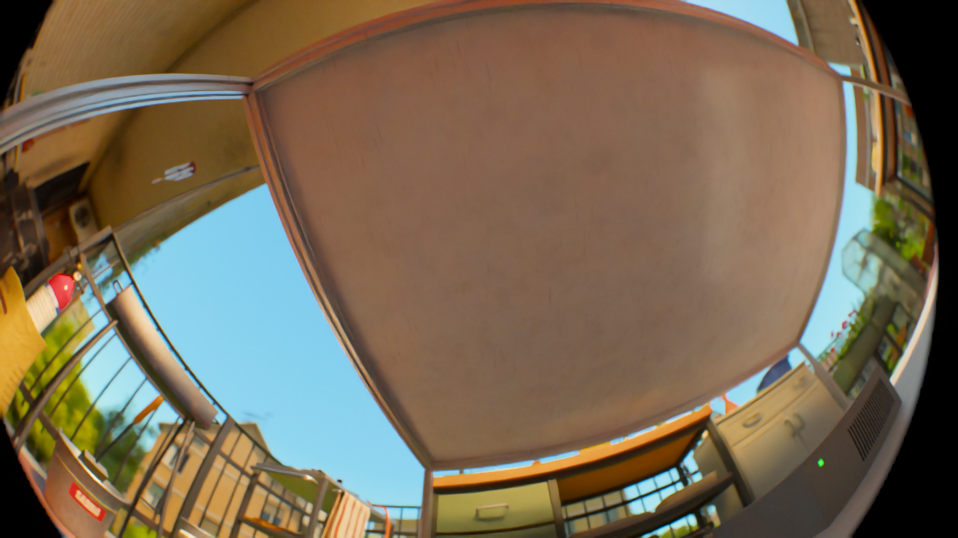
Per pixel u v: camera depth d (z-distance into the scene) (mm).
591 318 630
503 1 334
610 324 639
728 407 1126
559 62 402
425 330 644
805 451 446
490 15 369
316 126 451
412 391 742
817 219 481
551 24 371
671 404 825
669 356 702
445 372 705
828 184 417
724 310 633
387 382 728
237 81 343
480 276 582
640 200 505
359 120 450
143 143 2180
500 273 579
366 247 556
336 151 473
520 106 440
